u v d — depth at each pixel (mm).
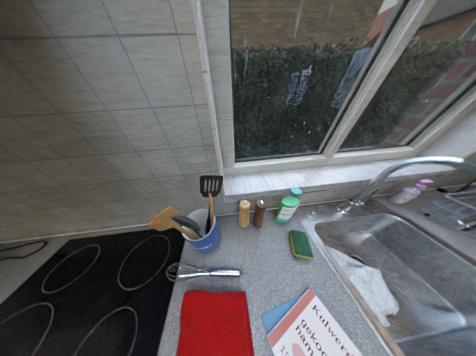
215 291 338
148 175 347
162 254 422
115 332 282
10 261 433
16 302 335
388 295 396
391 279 454
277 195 510
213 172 369
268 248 426
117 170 322
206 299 294
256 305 311
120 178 342
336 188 524
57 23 156
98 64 185
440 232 443
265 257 403
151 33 171
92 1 148
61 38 164
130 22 162
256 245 437
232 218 541
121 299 330
